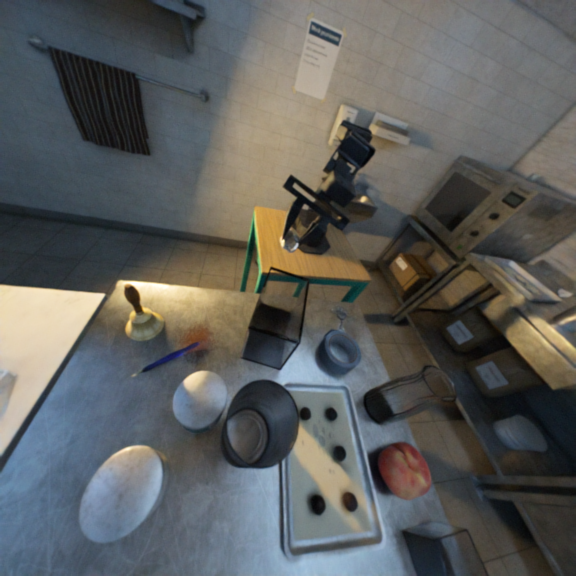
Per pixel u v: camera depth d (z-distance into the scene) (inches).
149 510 10.58
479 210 56.56
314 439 17.35
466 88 53.76
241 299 25.40
